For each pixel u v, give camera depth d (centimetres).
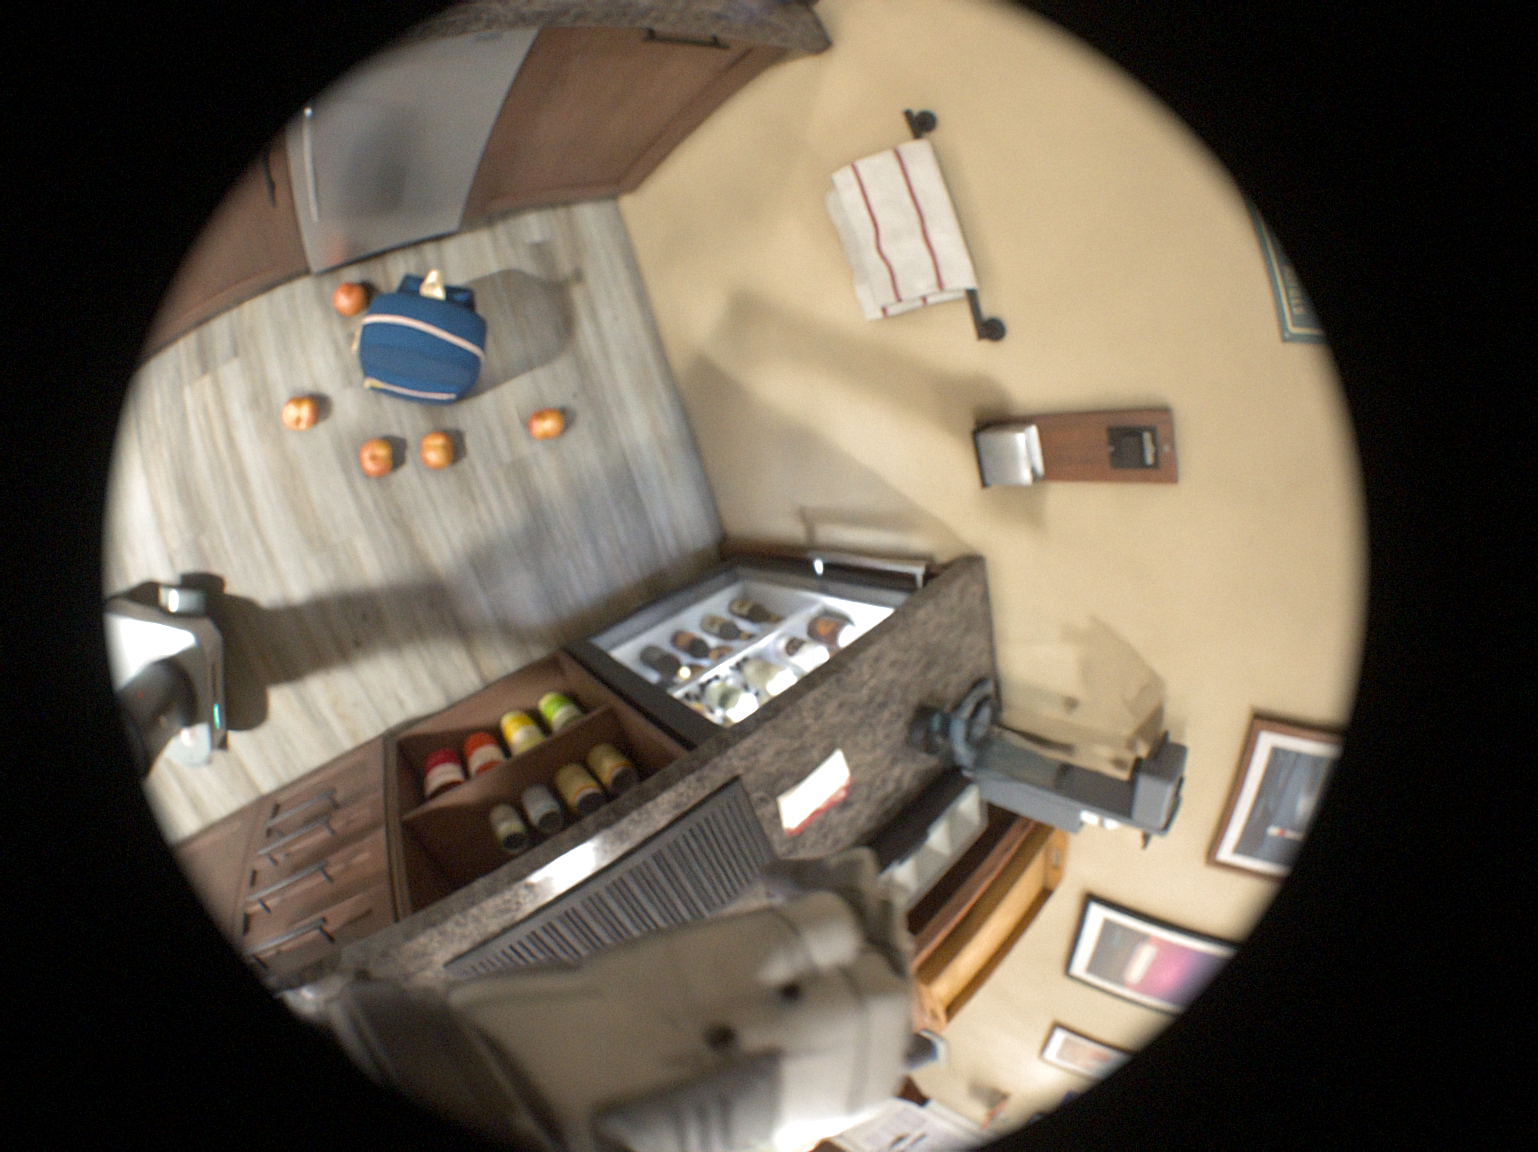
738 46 69.9
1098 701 87.3
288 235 70.0
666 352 154.3
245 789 96.2
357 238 85.6
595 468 147.1
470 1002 7.2
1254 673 58.8
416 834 82.0
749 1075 7.5
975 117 58.7
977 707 96.2
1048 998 129.6
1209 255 43.7
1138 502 68.7
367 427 111.9
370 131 53.0
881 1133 285.6
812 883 14.8
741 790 68.6
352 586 113.6
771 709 73.3
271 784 101.1
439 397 110.0
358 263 102.9
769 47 71.0
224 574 93.5
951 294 76.4
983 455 81.3
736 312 123.0
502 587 135.8
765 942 9.6
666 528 161.4
